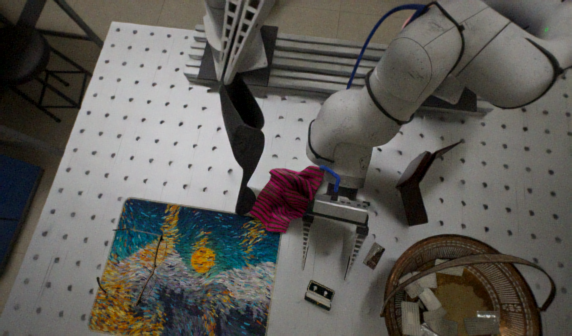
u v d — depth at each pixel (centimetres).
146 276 63.2
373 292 61.3
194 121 73.0
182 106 74.2
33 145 143.0
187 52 78.5
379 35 183.7
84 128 73.3
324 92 72.3
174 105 74.3
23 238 155.9
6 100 178.5
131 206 67.4
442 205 65.7
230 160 70.0
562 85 72.8
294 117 72.5
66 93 178.8
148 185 68.9
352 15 188.3
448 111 71.0
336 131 43.2
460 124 70.8
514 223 64.3
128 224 66.3
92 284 63.3
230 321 60.3
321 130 45.3
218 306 61.2
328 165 52.9
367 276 62.2
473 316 53.8
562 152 68.2
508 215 64.8
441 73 32.3
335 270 62.7
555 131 69.7
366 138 43.4
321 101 73.5
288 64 71.9
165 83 76.1
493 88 35.0
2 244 145.5
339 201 48.9
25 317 62.0
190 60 73.0
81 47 187.4
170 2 195.2
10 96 179.1
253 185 68.2
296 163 69.3
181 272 63.2
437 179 67.4
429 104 67.4
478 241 53.2
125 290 62.5
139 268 63.7
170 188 68.6
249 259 63.5
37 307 62.4
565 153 68.2
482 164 69.2
